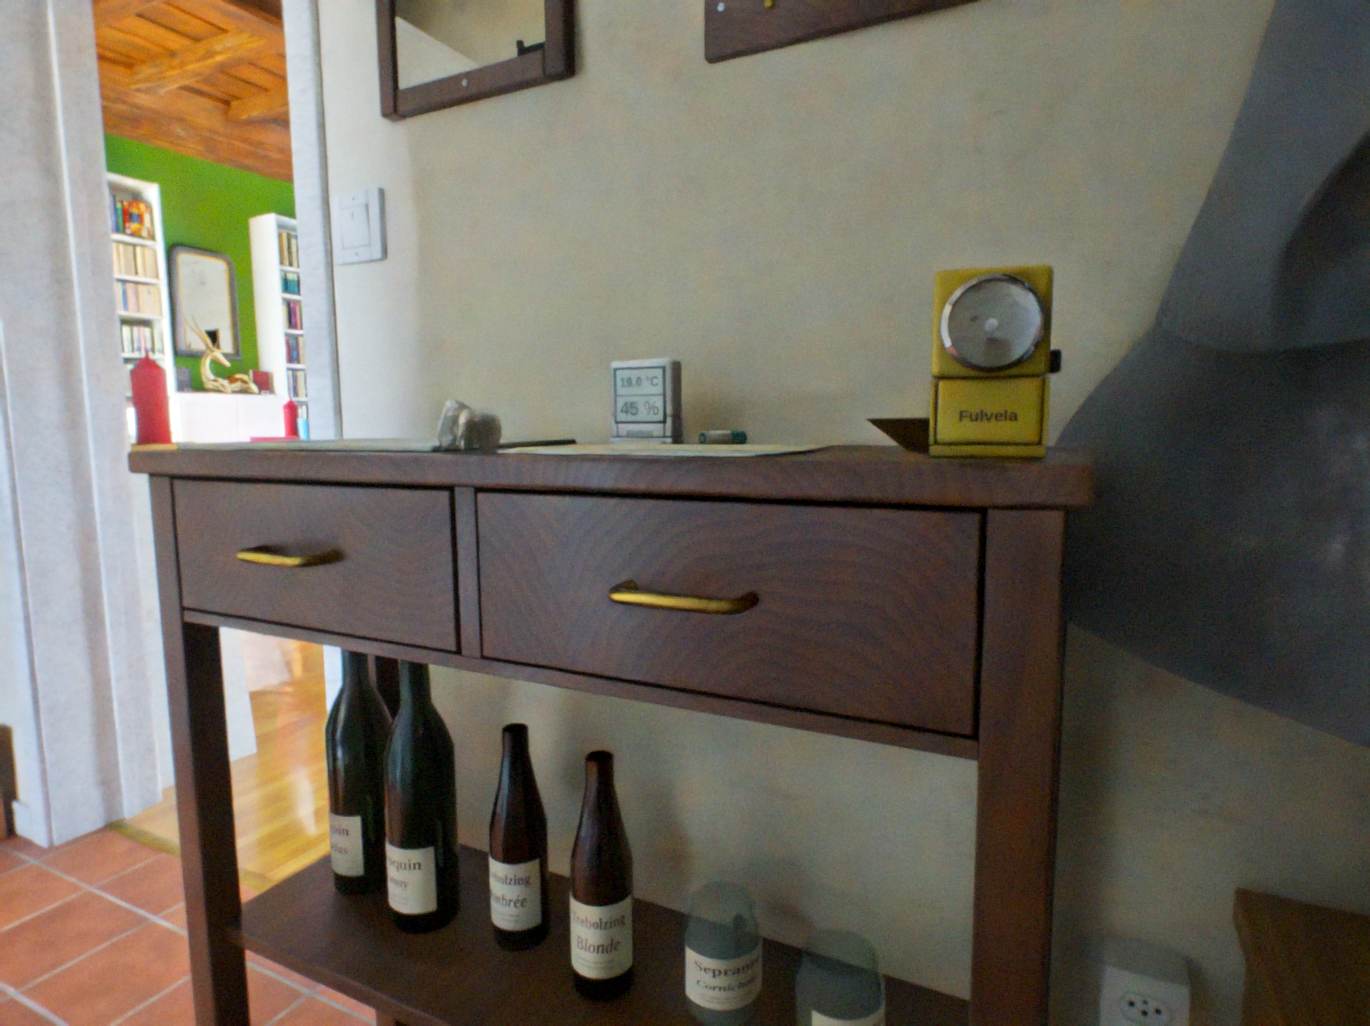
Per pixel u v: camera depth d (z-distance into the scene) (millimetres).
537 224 905
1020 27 663
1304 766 627
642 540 534
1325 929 590
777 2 739
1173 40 616
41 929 1327
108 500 1638
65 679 1593
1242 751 645
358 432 1073
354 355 1061
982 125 684
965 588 441
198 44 4545
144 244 4974
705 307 821
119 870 1501
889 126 719
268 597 723
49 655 1567
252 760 1990
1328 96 458
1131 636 569
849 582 471
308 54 1022
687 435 846
